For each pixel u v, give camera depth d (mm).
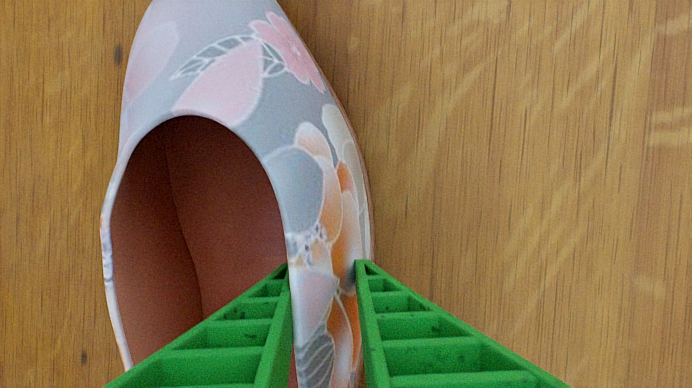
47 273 244
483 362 97
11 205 252
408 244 177
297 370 129
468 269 169
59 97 237
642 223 150
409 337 111
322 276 137
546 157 159
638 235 150
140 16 218
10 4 248
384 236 180
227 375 97
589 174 155
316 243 135
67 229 238
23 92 246
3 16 250
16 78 248
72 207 236
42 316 246
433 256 173
